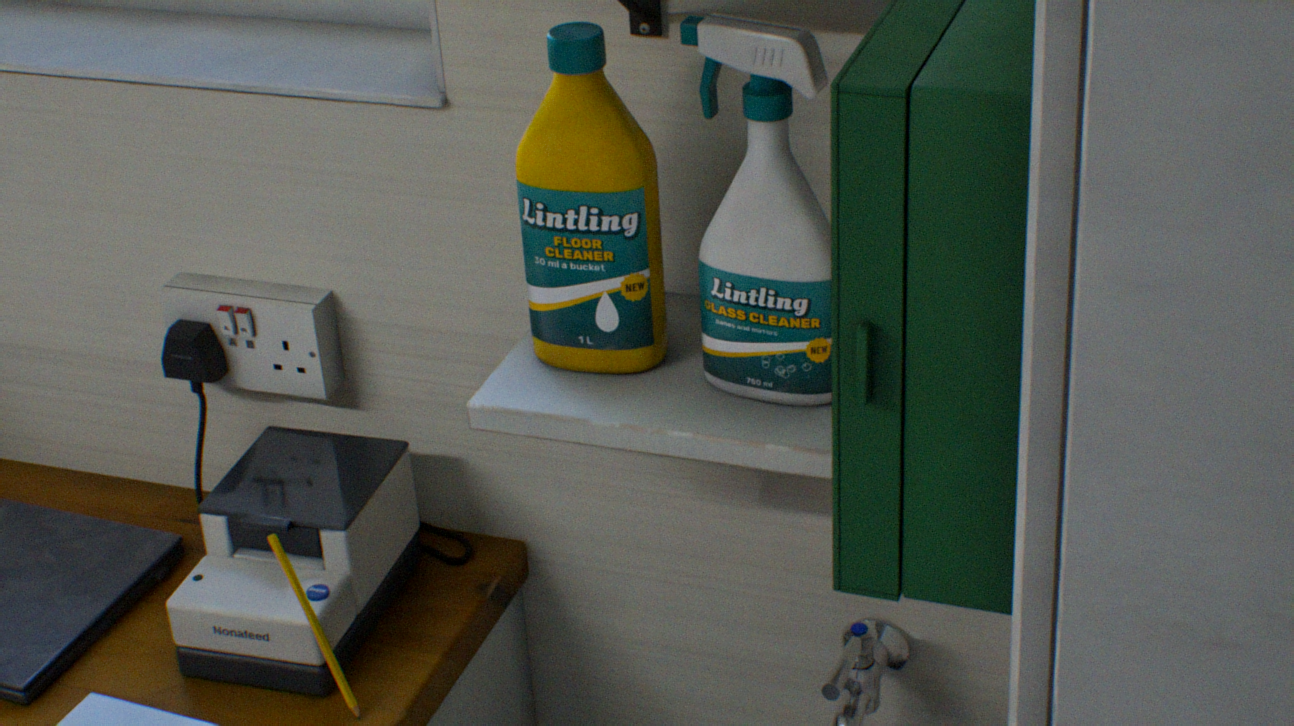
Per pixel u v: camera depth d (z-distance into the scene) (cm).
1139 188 53.5
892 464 70.5
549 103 137.2
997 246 65.0
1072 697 62.4
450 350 167.3
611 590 174.3
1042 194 55.8
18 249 178.0
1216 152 52.3
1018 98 62.4
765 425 138.5
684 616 173.0
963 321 66.8
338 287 168.0
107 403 183.7
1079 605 60.7
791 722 174.8
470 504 174.9
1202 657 60.1
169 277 173.7
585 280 141.8
